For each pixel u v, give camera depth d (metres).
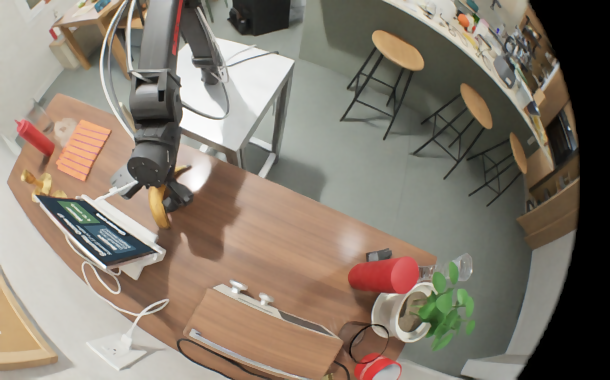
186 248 0.495
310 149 1.473
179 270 0.478
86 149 0.597
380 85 1.576
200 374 0.357
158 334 0.426
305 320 0.410
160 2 0.287
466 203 1.259
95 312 0.376
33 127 0.503
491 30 1.116
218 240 0.498
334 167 1.423
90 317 0.342
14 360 0.079
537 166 0.865
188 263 0.483
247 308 0.327
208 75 0.672
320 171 1.418
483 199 1.247
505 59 0.472
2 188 0.519
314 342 0.299
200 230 0.508
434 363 0.838
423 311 0.236
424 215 1.270
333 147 1.472
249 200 0.526
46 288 0.310
